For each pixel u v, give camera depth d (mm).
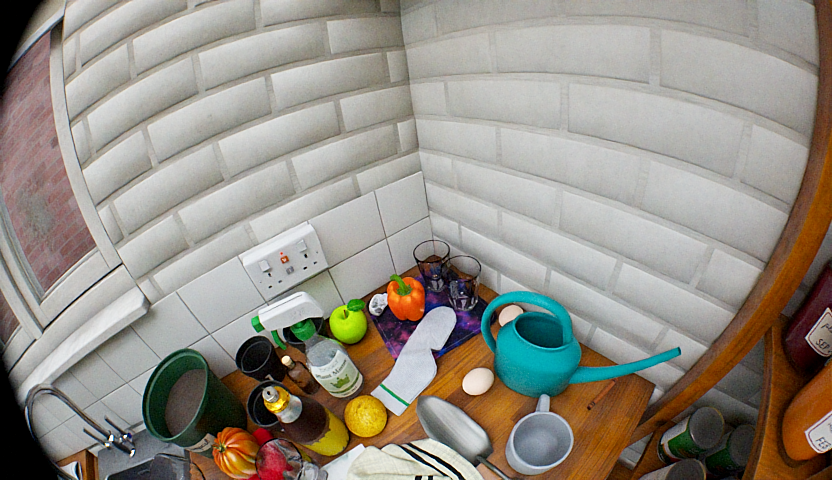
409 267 682
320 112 412
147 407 184
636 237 294
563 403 350
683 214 233
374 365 454
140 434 200
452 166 526
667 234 257
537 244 438
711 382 196
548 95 309
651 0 154
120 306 223
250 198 376
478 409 367
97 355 154
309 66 365
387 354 475
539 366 323
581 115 288
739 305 190
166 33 172
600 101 261
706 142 183
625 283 330
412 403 386
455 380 419
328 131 435
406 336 507
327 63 383
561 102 303
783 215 126
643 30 181
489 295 584
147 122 208
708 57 141
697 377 216
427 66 445
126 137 186
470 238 579
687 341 265
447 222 622
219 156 318
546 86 305
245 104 318
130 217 221
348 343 482
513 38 301
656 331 307
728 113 151
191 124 266
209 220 333
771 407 66
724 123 158
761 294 141
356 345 495
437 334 502
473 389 369
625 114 245
